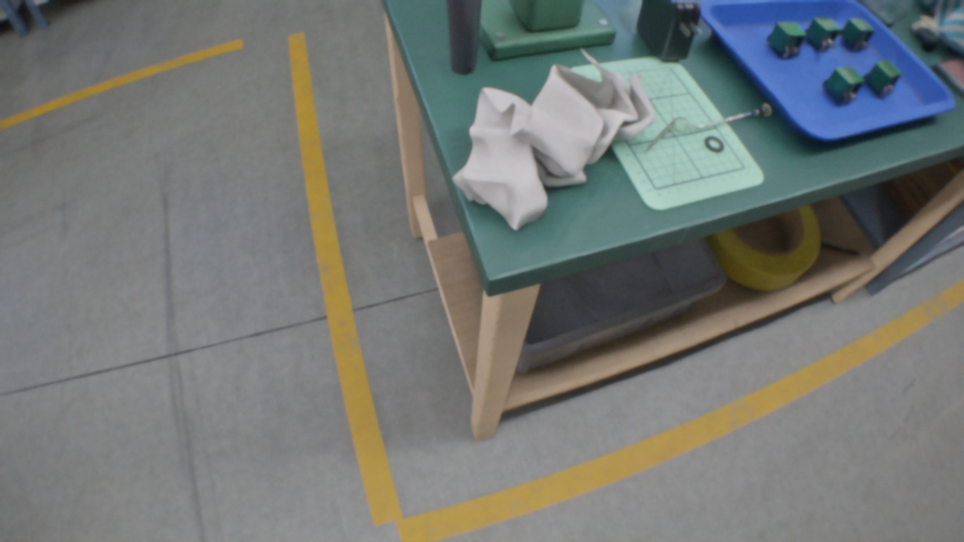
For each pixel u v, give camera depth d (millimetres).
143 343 1131
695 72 501
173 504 939
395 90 875
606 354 928
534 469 1006
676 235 405
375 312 1188
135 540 890
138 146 1471
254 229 1305
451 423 1057
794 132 460
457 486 988
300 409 1065
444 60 499
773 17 554
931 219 847
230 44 1731
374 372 1113
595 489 982
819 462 984
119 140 1489
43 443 980
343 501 967
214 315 1176
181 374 1095
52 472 946
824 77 510
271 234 1297
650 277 1008
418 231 1252
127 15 1901
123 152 1460
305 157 1432
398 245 1282
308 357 1128
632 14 553
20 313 1157
